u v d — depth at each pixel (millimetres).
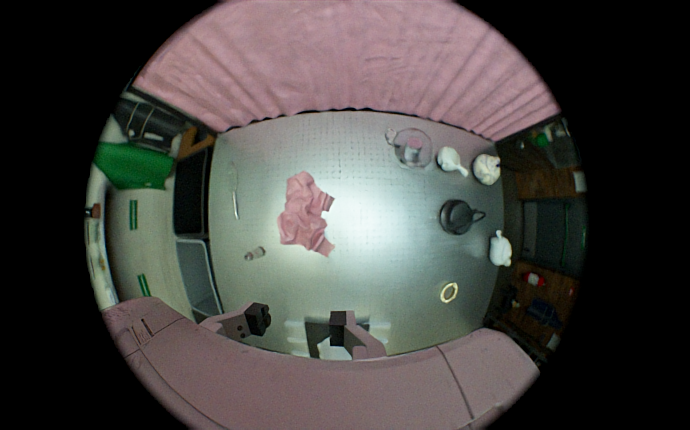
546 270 588
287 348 648
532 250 1032
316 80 383
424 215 584
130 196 334
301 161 593
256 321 73
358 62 296
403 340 621
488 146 540
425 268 596
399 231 592
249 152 596
